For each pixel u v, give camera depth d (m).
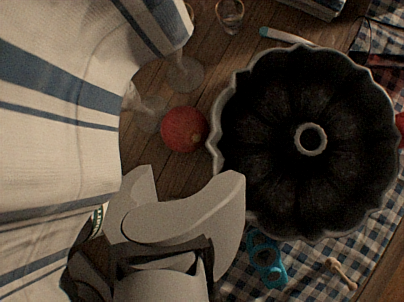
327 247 0.418
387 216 0.405
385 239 0.404
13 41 0.068
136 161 0.468
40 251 0.133
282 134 0.394
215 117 0.362
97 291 0.450
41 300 0.141
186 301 0.147
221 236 0.214
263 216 0.384
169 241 0.174
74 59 0.101
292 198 0.419
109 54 0.123
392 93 0.414
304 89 0.423
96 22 0.099
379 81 0.418
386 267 0.403
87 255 0.473
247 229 0.438
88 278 0.455
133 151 0.470
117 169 0.159
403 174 0.405
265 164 0.431
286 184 0.425
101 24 0.102
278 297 0.424
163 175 0.461
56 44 0.087
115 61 0.131
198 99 0.460
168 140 0.398
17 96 0.080
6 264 0.107
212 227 0.200
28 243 0.117
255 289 0.429
